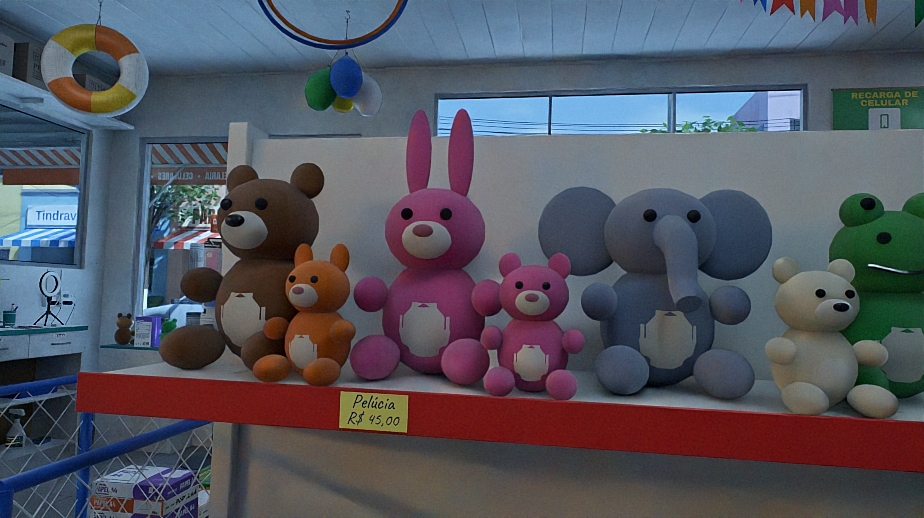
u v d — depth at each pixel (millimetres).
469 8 3492
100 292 4735
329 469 777
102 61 4500
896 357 538
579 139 747
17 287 4008
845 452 451
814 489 679
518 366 528
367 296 614
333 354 566
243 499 794
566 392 493
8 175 6186
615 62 4166
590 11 3484
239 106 4650
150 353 4230
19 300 4025
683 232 535
